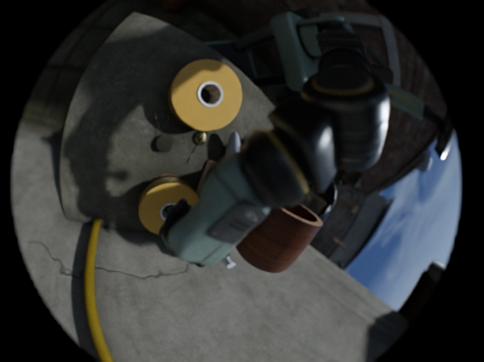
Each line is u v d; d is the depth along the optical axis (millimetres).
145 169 214
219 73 171
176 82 143
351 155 67
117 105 128
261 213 95
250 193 84
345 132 56
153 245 249
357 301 225
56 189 110
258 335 129
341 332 102
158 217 230
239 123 295
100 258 125
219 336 113
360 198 3282
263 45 745
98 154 139
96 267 103
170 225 134
